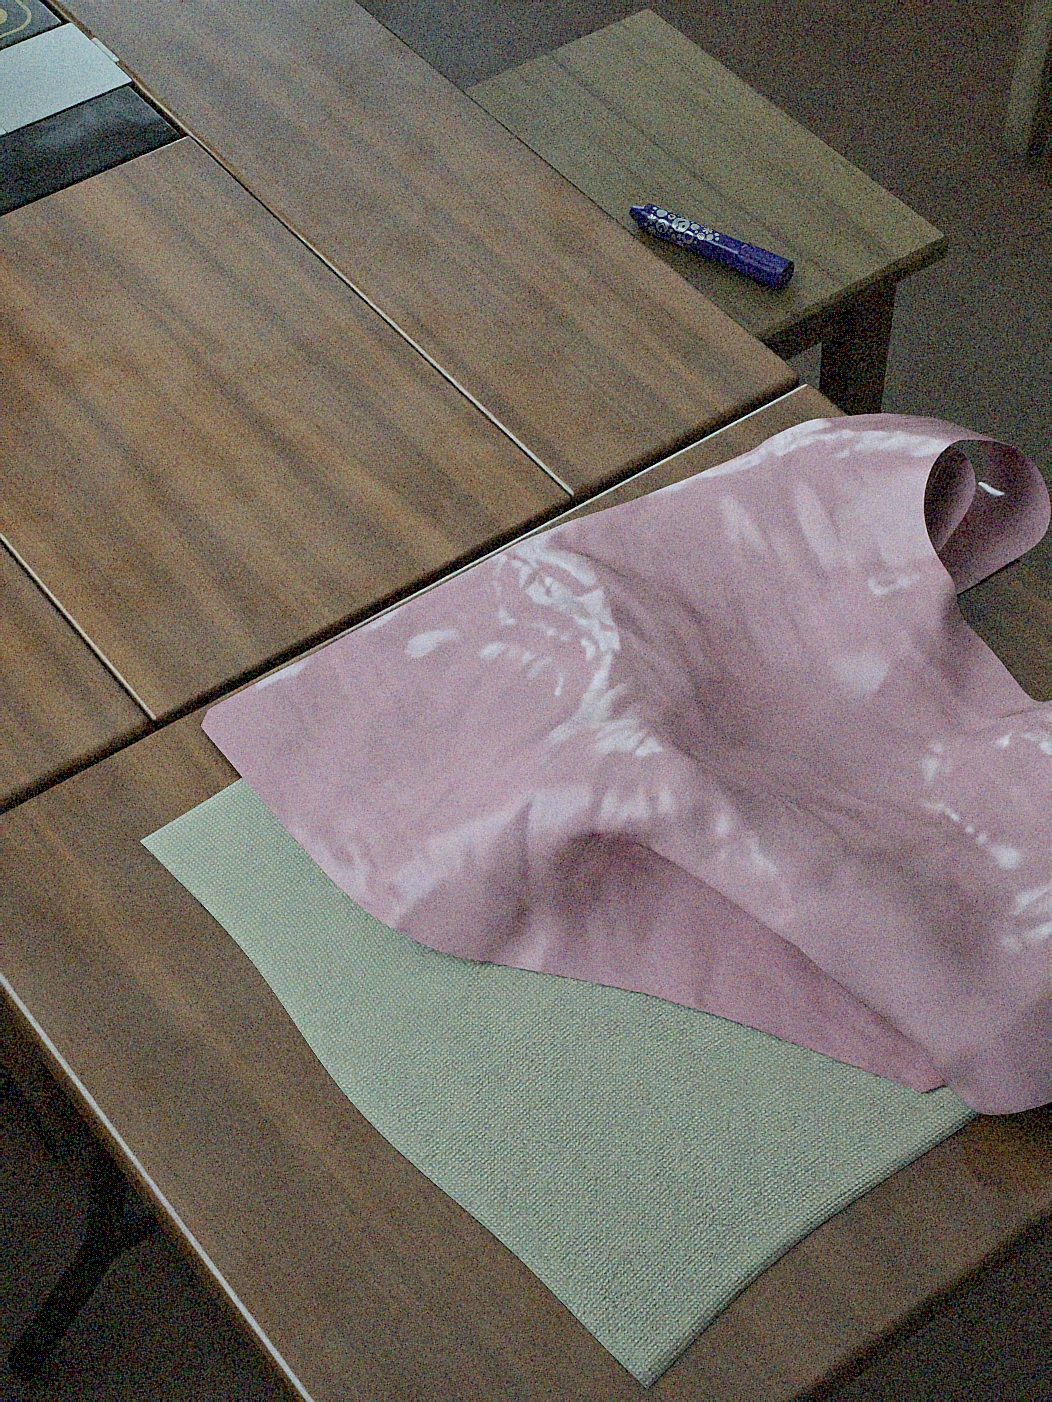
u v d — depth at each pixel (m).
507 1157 0.842
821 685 0.974
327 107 1.211
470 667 0.966
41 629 0.993
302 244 1.146
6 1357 1.605
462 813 0.887
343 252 1.142
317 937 0.898
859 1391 1.595
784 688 0.971
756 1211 0.829
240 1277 0.813
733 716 0.938
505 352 1.100
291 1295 0.809
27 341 1.101
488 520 1.034
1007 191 2.372
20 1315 1.623
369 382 1.086
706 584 1.007
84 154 1.186
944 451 1.004
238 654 0.985
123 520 1.032
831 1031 0.872
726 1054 0.869
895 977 0.832
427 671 0.970
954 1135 0.850
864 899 0.840
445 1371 0.793
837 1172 0.839
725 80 1.738
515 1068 0.864
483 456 1.058
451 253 1.142
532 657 0.955
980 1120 0.854
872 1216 0.830
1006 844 0.900
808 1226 0.826
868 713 0.964
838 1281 0.814
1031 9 2.295
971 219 2.345
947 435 1.007
